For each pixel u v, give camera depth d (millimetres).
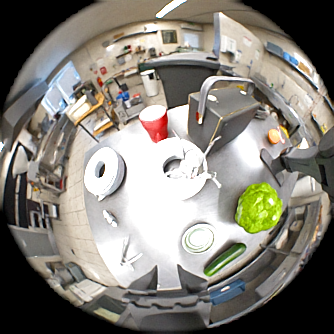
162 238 203
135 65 1984
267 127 313
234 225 187
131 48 1261
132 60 1811
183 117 373
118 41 884
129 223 228
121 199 262
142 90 2383
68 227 865
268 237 491
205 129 208
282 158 152
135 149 332
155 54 1751
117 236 208
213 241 166
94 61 1127
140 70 2083
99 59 1173
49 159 906
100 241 194
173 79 856
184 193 204
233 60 674
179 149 247
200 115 183
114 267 141
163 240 200
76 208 1080
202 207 229
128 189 274
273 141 239
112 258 163
